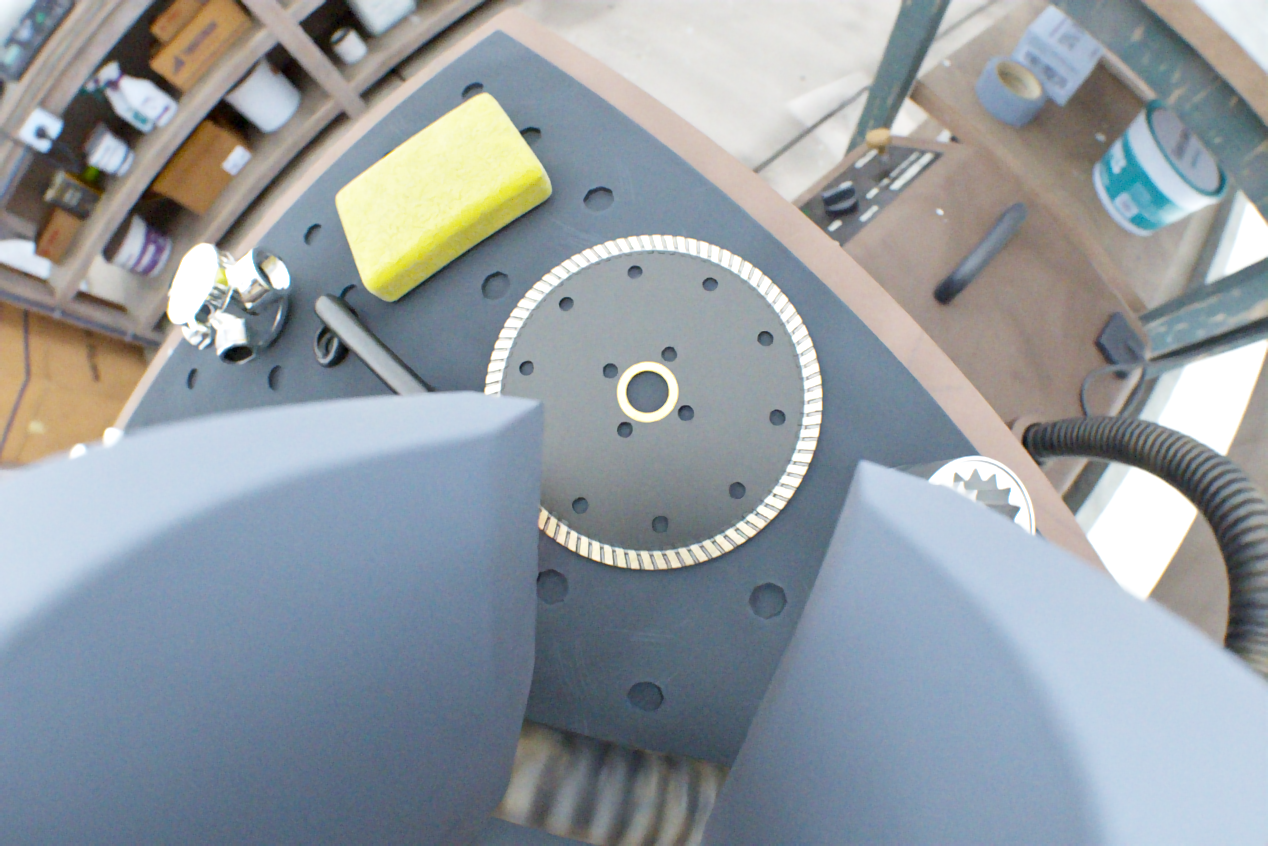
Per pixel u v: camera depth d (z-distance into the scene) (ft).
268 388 0.663
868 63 3.750
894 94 1.904
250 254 0.563
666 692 0.510
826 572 0.173
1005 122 1.752
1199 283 2.685
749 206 0.607
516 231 0.636
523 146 0.582
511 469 0.176
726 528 0.527
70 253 3.071
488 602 0.165
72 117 2.807
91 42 1.893
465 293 0.631
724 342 0.563
